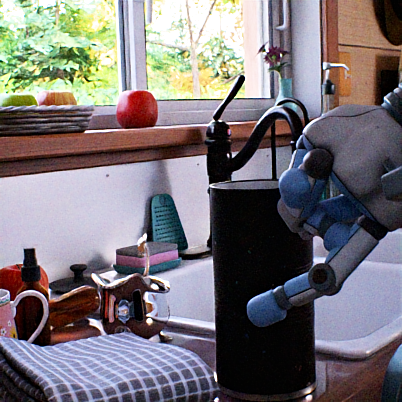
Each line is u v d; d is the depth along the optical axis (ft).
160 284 3.070
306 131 1.936
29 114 3.984
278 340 2.394
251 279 2.379
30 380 2.016
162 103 5.391
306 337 2.446
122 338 2.443
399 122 1.895
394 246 5.467
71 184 4.279
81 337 3.192
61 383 1.936
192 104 5.662
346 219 2.089
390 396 1.835
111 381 1.996
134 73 5.171
